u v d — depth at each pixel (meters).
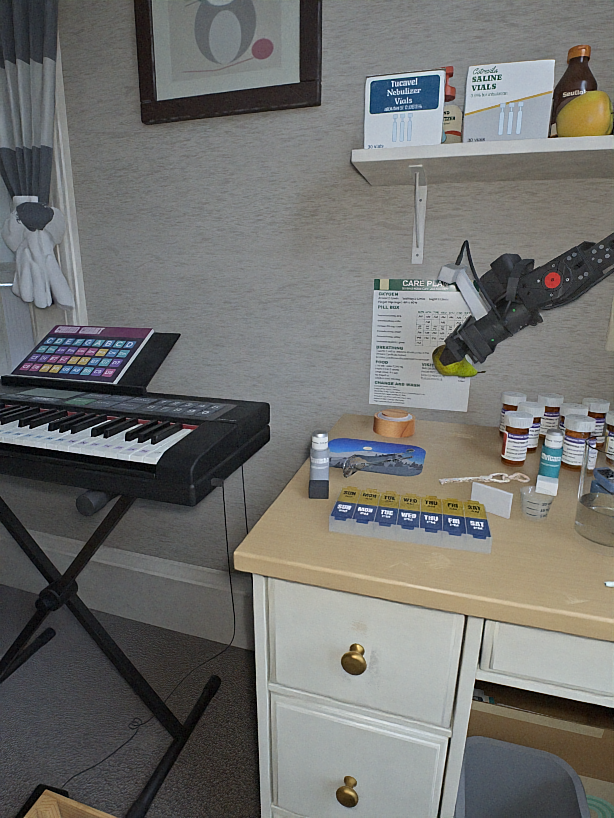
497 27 0.816
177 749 1.028
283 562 0.503
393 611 0.507
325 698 0.579
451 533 0.558
